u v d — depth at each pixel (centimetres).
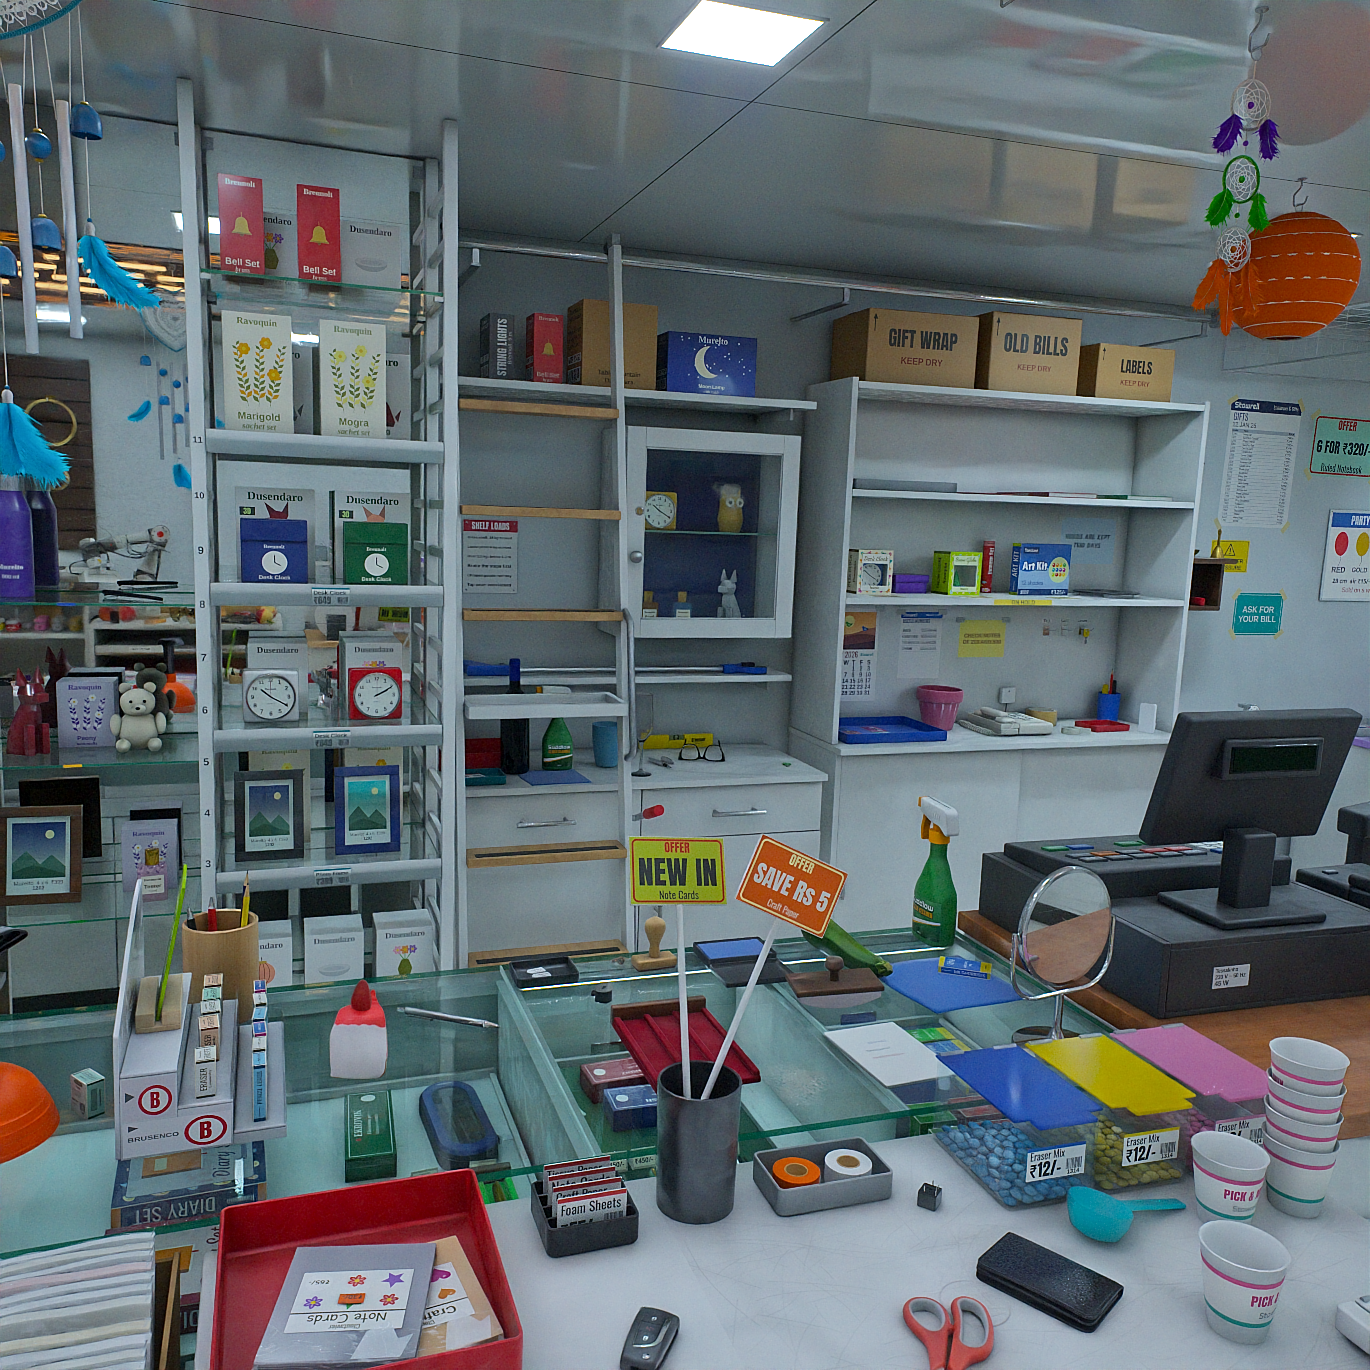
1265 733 164.9
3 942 125.1
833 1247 115.4
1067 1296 107.3
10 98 115.8
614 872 307.9
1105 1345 103.8
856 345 333.4
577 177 259.9
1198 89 197.5
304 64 199.9
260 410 223.8
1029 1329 105.3
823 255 328.5
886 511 364.7
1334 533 423.7
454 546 235.9
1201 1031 155.9
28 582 224.4
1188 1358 102.8
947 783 349.8
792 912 125.8
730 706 358.9
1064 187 255.7
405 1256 107.7
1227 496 406.8
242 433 220.3
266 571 228.9
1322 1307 110.4
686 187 264.5
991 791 355.2
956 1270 112.8
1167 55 183.7
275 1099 130.7
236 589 224.0
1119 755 371.3
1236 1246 109.1
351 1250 108.3
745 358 317.4
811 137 226.8
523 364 323.4
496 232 315.4
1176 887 178.6
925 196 265.5
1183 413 370.5
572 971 170.9
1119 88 197.6
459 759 273.3
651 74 197.3
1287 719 165.2
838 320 344.6
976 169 244.3
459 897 272.9
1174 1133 127.8
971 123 216.3
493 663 333.2
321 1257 107.3
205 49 195.6
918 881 190.5
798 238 309.3
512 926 301.1
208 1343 100.2
